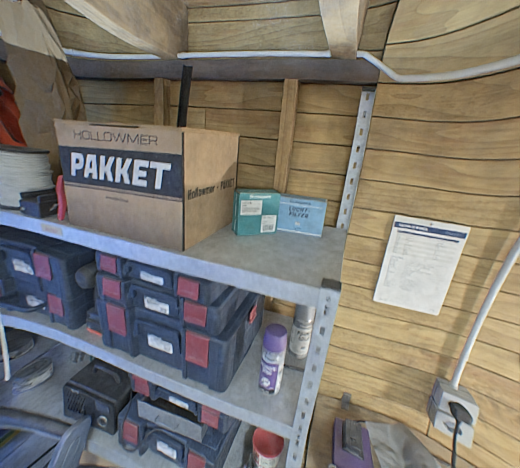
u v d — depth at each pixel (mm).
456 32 707
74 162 670
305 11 825
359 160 837
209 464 850
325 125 903
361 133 873
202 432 882
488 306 831
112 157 624
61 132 656
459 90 726
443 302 894
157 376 779
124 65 1038
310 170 963
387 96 781
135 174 615
